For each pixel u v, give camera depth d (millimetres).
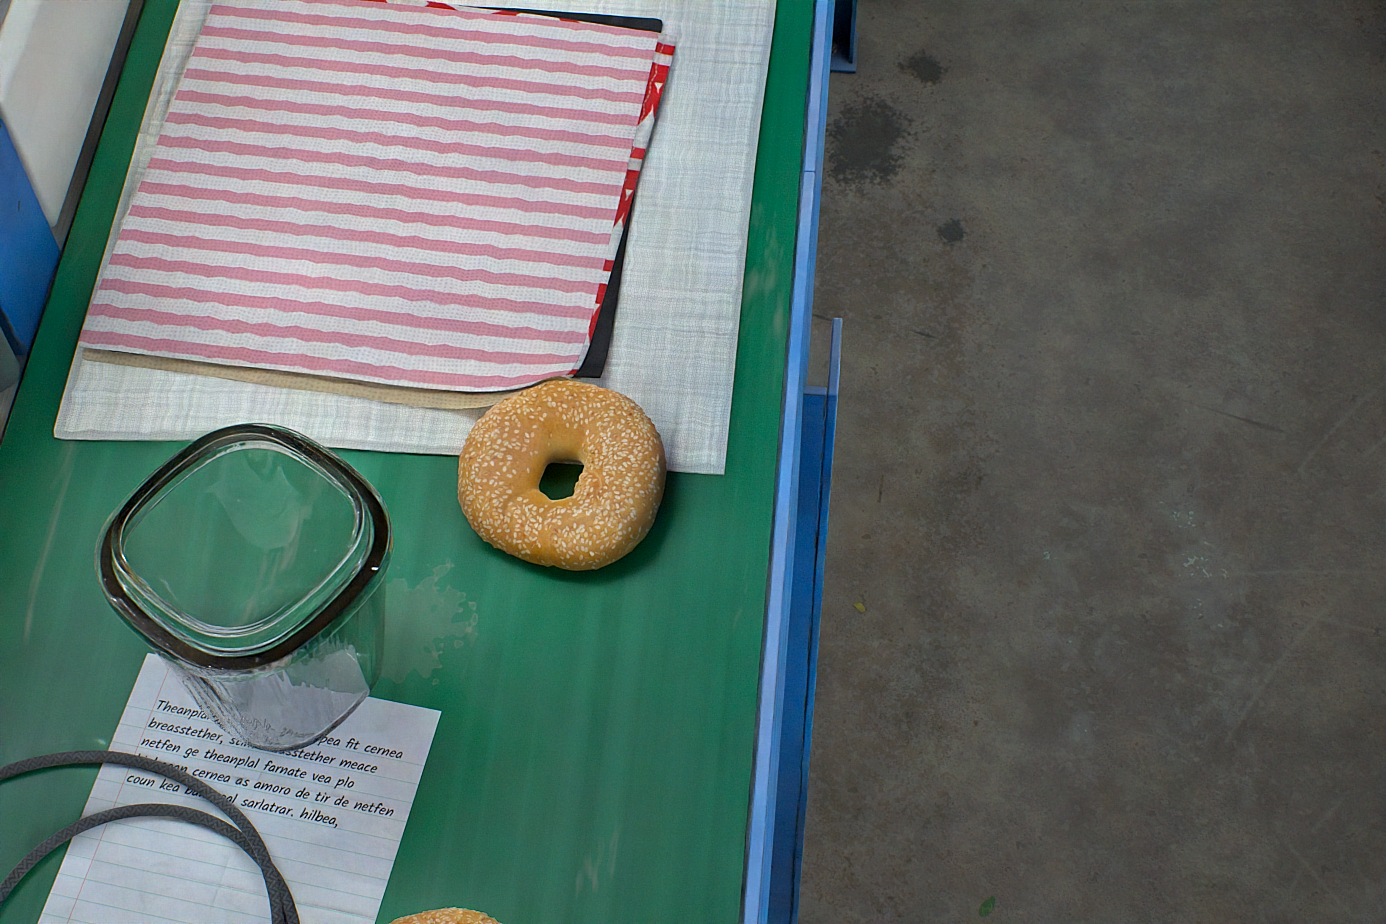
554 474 887
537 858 792
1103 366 2126
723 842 794
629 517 848
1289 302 2165
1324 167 2263
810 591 1099
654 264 946
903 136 2303
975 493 2046
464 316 926
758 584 855
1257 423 2083
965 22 2395
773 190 970
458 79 1005
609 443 862
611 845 794
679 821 799
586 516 847
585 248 946
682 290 937
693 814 800
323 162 977
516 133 984
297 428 901
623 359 917
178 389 914
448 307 929
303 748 819
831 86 2346
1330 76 2336
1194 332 2147
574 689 831
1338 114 2305
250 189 970
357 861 792
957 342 2147
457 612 851
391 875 790
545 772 811
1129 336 2146
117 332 927
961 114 2318
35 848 794
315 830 799
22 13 920
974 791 1874
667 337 923
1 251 895
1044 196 2251
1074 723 1908
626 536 849
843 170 2278
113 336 926
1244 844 1840
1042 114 2315
